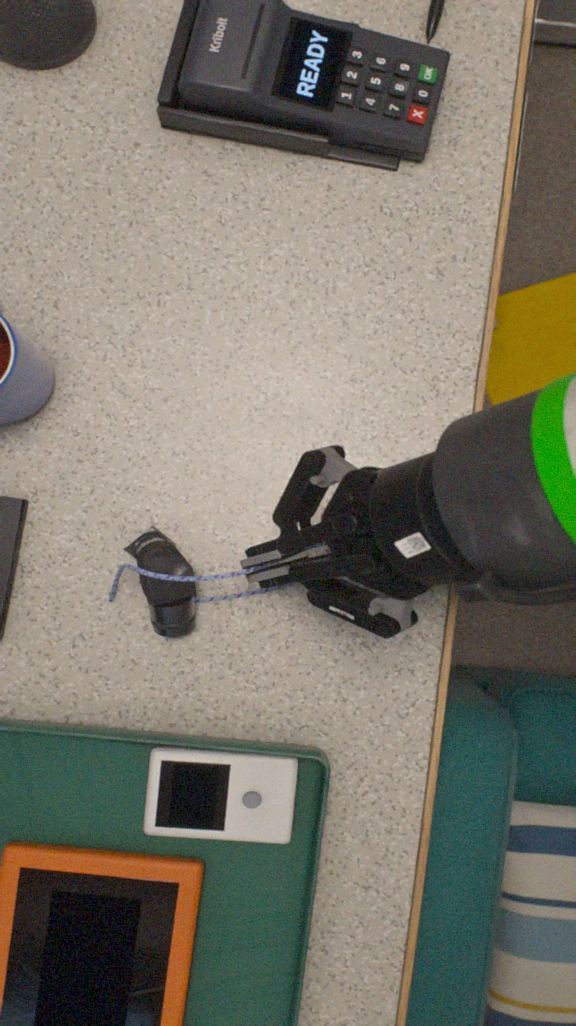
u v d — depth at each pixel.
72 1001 0.595
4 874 0.599
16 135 0.632
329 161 0.632
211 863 0.616
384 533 0.420
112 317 0.629
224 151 0.632
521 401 0.376
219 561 0.624
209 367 0.628
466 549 0.380
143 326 0.628
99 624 0.623
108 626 0.623
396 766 0.621
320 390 0.627
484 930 0.942
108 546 0.624
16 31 0.584
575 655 1.540
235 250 0.630
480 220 0.631
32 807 0.617
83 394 0.627
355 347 0.628
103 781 0.617
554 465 0.341
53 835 0.616
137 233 0.630
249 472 0.626
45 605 0.623
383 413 0.627
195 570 0.624
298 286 0.629
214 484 0.626
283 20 0.585
